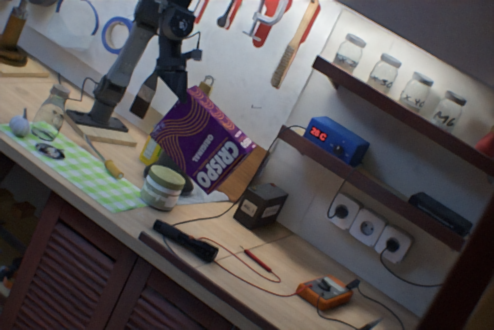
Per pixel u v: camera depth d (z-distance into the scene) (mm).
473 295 313
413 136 2600
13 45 2940
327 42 2691
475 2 2192
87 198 2350
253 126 2795
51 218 2414
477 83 2512
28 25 3133
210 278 2262
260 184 2813
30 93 2823
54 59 3111
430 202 2509
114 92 2728
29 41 3152
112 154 2686
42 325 2455
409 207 2473
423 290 2617
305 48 2706
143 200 2492
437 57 2331
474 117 2522
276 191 2720
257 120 2788
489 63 2256
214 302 2193
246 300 2242
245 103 2801
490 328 265
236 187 2768
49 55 3119
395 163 2628
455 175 2556
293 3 2713
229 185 2775
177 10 2297
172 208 2511
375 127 2646
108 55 3000
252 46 2778
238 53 2800
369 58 2640
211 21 2831
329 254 2733
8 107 2646
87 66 3055
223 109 2834
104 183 2476
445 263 2584
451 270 316
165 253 2242
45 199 3104
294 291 2410
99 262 2359
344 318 2397
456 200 2559
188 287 2221
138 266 2308
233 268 2370
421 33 2325
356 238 2648
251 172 2764
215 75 2838
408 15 2320
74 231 2603
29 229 2987
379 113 2638
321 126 2591
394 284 2653
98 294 2377
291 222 2778
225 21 2760
